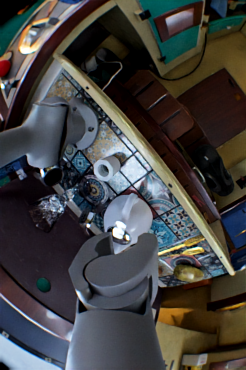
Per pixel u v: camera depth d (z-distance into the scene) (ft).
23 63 0.507
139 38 1.031
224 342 1.641
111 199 1.126
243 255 2.572
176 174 1.894
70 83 0.720
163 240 1.208
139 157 0.902
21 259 0.669
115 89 1.499
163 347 1.033
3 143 0.298
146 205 1.008
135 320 0.207
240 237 2.339
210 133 3.021
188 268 1.231
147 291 0.314
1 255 0.536
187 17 0.645
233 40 1.449
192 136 2.406
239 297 1.975
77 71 0.636
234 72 2.037
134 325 0.193
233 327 1.910
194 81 2.482
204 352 1.233
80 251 0.402
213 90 2.472
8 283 0.461
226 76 2.172
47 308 0.590
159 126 1.649
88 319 0.188
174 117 1.540
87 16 0.319
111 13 0.527
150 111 1.568
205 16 0.642
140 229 0.901
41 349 0.314
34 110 0.424
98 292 0.267
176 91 2.719
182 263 1.318
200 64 2.195
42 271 0.763
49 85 0.737
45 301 0.627
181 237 1.145
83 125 0.777
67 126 0.630
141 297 0.278
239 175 2.733
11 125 0.843
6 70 0.471
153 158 0.837
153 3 0.355
